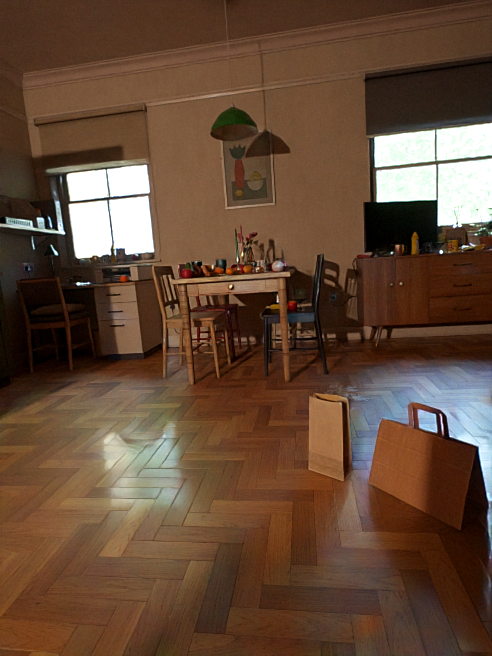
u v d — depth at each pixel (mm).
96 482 1522
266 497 1343
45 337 4105
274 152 3705
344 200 3690
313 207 3739
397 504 1254
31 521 1303
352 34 3428
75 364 3665
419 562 1011
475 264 3213
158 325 4027
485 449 1560
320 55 3513
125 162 3900
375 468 1372
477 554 1024
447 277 3260
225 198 3818
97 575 1046
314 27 3391
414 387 2350
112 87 3813
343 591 939
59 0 2852
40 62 3640
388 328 3818
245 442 1776
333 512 1237
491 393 2161
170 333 4154
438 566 994
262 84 3597
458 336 3678
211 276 2693
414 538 1098
